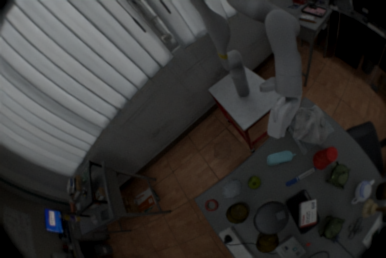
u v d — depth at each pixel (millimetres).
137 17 609
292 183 356
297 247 204
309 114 344
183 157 1523
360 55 552
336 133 331
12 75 261
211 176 1264
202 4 334
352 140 270
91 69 645
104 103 841
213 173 1270
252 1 206
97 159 1182
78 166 1001
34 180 756
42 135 624
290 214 300
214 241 898
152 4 590
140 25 586
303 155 388
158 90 1094
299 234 246
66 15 351
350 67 810
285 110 253
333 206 221
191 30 827
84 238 1012
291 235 254
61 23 359
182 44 870
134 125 1187
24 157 538
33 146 592
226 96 914
